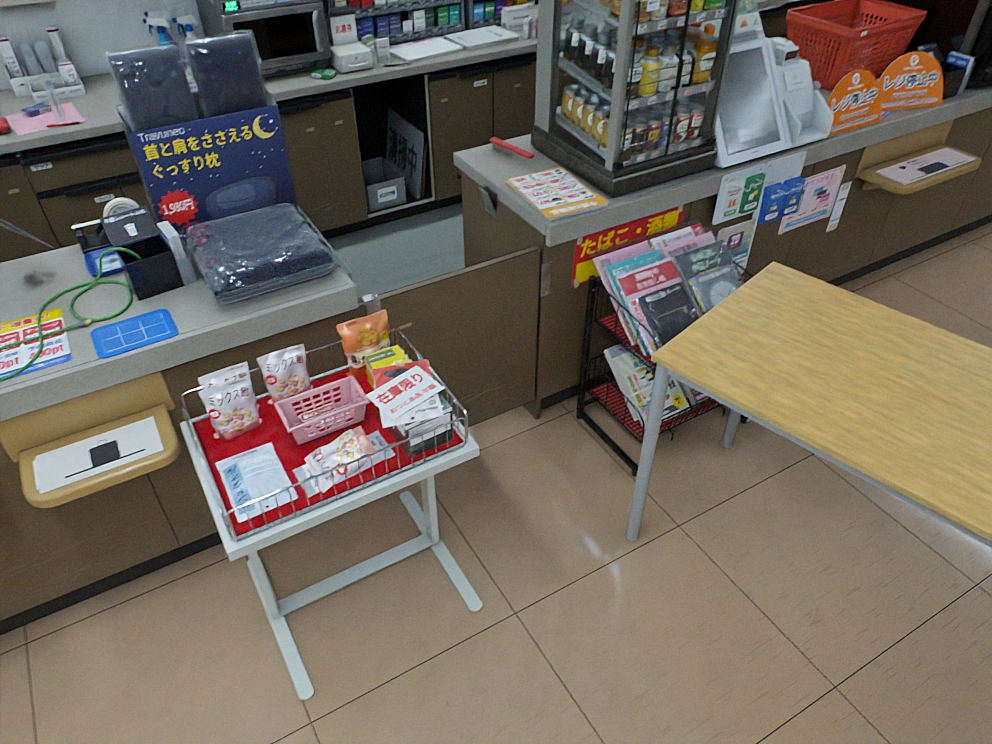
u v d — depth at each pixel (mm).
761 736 1785
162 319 1763
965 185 3290
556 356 2495
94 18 3086
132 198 2994
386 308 2005
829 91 2923
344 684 1893
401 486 1668
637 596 2084
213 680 1903
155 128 1829
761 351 1784
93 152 2826
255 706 1851
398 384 1710
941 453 1521
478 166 2412
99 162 2856
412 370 1745
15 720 1828
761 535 2244
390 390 1696
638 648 1963
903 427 1580
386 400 1673
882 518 2290
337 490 1620
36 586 1931
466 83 3470
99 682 1901
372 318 1850
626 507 2331
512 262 2148
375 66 3259
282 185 2083
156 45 3258
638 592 2094
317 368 1998
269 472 1642
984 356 1763
